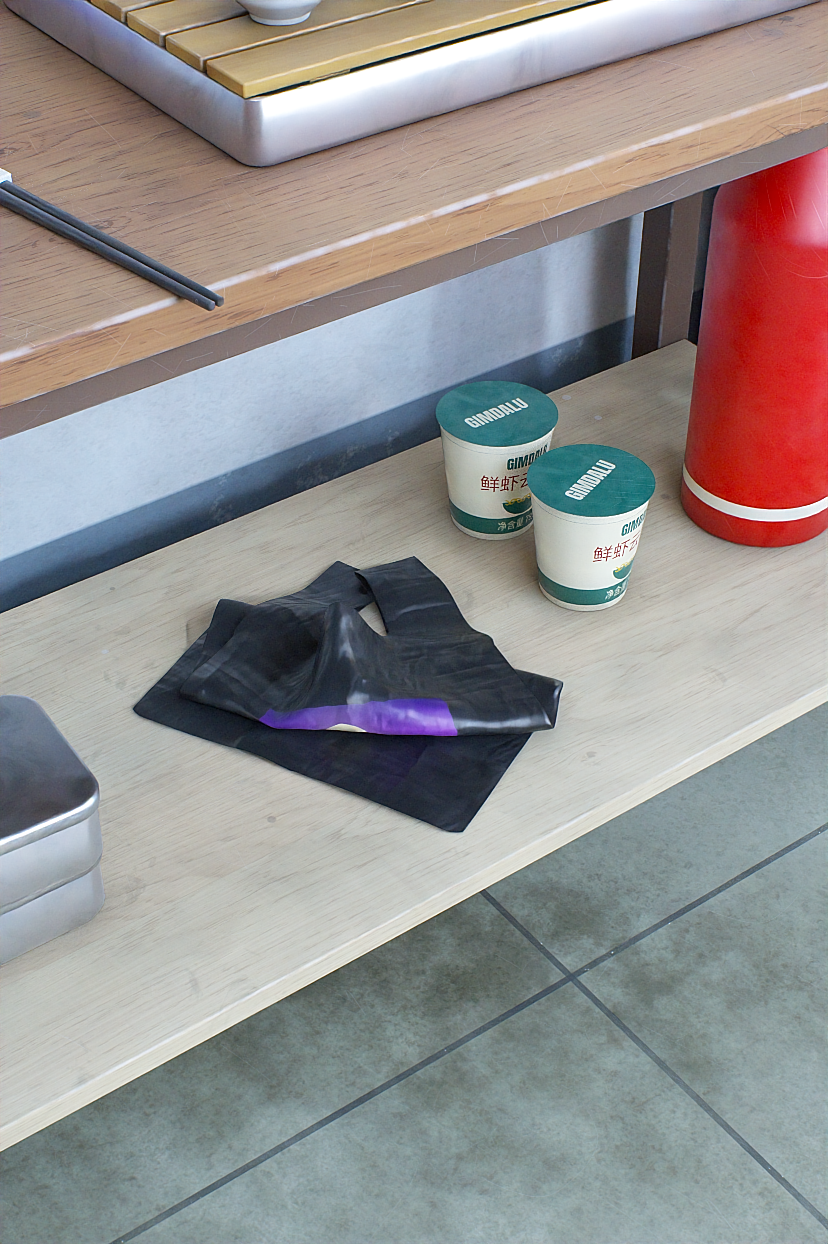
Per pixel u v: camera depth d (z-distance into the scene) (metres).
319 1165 1.350
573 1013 1.458
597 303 1.921
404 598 1.547
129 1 0.961
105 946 1.270
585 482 1.510
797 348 1.497
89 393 0.862
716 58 1.024
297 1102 1.392
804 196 1.434
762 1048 1.433
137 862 1.330
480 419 1.580
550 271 1.855
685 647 1.518
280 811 1.371
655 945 1.512
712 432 1.579
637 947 1.511
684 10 1.022
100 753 1.417
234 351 0.901
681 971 1.492
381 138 0.942
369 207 0.883
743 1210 1.323
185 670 1.487
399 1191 1.334
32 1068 1.191
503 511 1.603
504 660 1.473
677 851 1.593
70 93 0.982
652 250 1.832
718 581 1.585
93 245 0.844
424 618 1.538
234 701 1.436
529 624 1.539
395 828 1.358
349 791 1.387
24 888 1.211
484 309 1.828
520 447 1.557
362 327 1.744
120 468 1.658
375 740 1.426
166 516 1.720
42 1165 1.348
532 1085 1.406
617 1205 1.326
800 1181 1.342
